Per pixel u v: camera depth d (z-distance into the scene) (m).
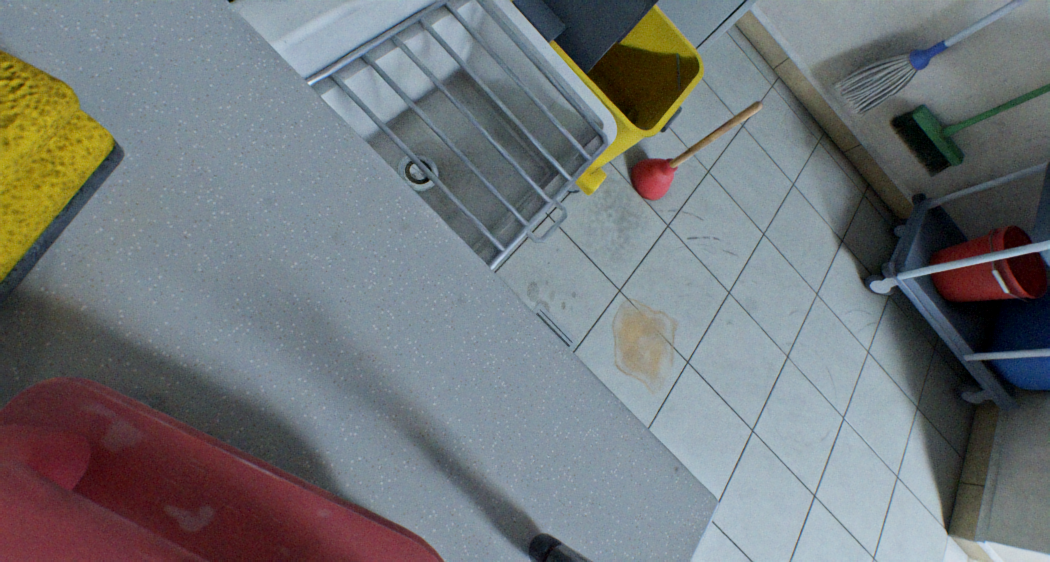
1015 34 1.373
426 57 0.834
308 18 0.576
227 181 0.185
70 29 0.177
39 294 0.155
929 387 1.753
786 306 1.559
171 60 0.188
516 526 0.196
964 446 1.749
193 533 0.128
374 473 0.181
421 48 0.793
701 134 1.601
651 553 0.217
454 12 0.771
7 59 0.133
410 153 0.679
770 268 1.574
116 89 0.178
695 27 1.144
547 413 0.214
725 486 1.295
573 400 0.220
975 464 1.685
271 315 0.180
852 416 1.555
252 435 0.168
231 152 0.189
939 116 1.622
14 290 0.153
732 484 1.304
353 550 0.141
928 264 1.685
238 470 0.135
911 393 1.703
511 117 0.765
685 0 1.116
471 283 0.215
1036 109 1.455
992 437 1.709
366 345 0.191
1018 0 1.281
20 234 0.145
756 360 1.450
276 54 0.206
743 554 1.263
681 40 1.118
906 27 1.517
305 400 0.178
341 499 0.147
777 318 1.529
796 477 1.401
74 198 0.159
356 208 0.203
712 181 1.566
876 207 1.903
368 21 0.656
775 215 1.652
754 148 1.693
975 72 1.486
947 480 1.664
